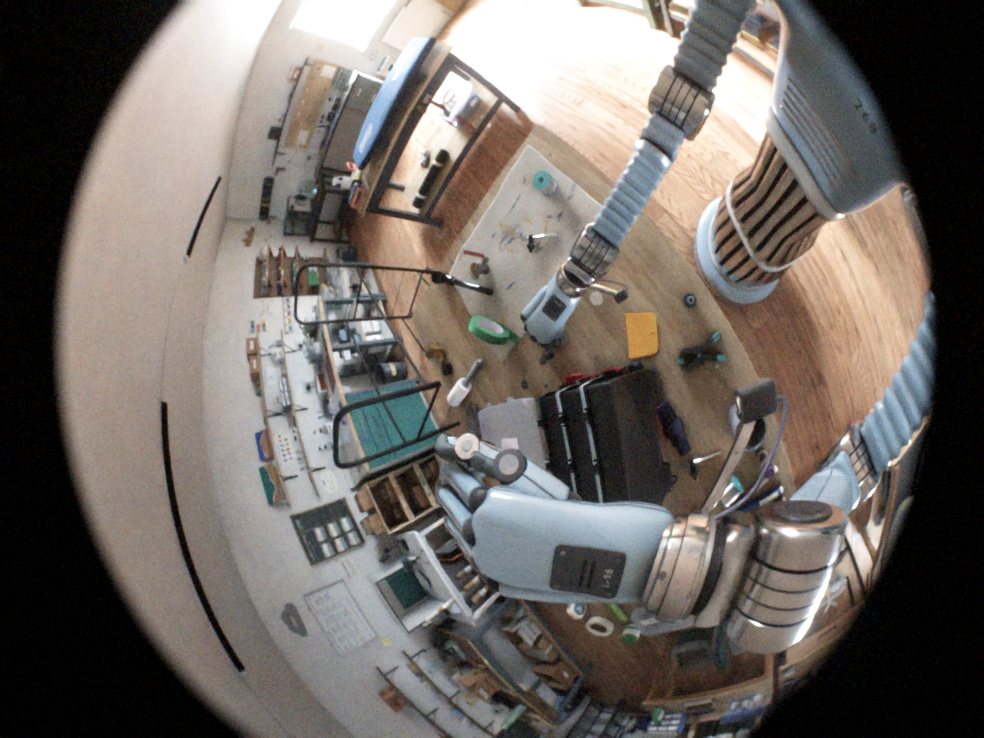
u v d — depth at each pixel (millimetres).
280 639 678
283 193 2839
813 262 531
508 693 1022
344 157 3116
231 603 461
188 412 954
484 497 141
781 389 725
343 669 817
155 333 548
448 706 931
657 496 378
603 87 1142
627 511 110
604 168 1273
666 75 185
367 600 1450
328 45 1513
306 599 1110
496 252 790
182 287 967
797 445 620
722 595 53
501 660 1566
